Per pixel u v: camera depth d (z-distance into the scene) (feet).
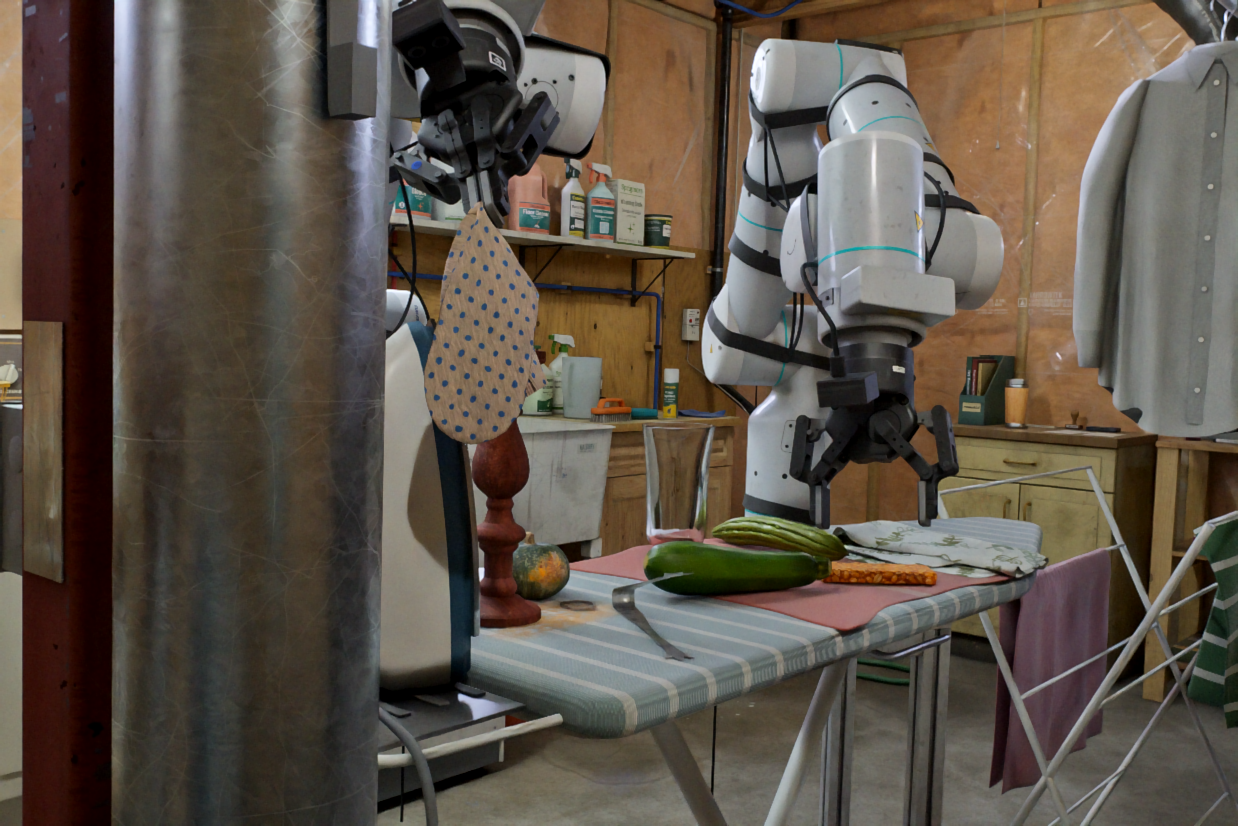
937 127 15.562
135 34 1.704
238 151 1.677
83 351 2.050
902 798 9.723
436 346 2.533
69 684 2.092
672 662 2.927
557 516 11.272
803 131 4.962
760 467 5.635
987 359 14.686
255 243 1.692
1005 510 13.574
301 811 1.784
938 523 5.422
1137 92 7.568
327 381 1.762
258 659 1.735
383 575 2.699
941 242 3.863
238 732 1.732
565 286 13.621
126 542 1.760
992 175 15.078
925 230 3.863
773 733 11.248
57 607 2.114
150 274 1.707
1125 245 7.660
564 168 13.762
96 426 2.070
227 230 1.683
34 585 2.176
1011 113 14.898
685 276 15.532
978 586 4.019
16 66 9.163
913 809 5.387
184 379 1.698
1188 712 12.336
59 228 2.067
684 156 15.412
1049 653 6.811
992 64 15.077
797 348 5.530
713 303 5.629
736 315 5.464
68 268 2.048
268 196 1.694
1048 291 14.668
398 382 2.771
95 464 2.074
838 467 3.558
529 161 2.741
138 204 1.715
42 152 2.103
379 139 1.842
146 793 1.757
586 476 11.506
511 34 3.032
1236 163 7.261
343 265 1.774
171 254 1.692
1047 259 14.668
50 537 2.112
